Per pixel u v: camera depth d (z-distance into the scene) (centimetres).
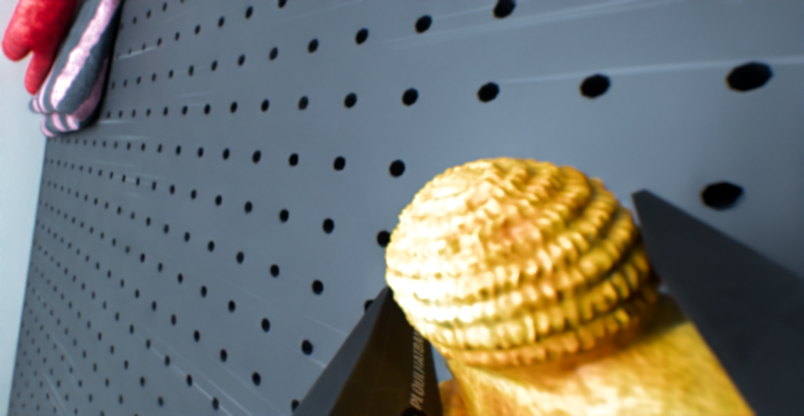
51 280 46.9
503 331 5.4
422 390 7.4
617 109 11.0
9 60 50.8
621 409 5.1
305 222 18.9
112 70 38.8
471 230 5.6
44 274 49.2
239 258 22.6
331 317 17.3
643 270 5.1
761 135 9.1
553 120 12.1
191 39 28.3
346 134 17.6
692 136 9.9
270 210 20.8
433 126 14.8
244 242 22.0
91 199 39.8
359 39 18.0
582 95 11.7
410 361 7.6
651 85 10.5
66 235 44.4
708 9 9.9
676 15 10.3
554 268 5.1
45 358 45.8
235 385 21.5
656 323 5.4
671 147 10.2
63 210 46.0
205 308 24.1
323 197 18.3
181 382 25.3
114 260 34.4
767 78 9.9
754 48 9.3
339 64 18.3
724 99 9.6
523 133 12.6
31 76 43.3
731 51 9.6
